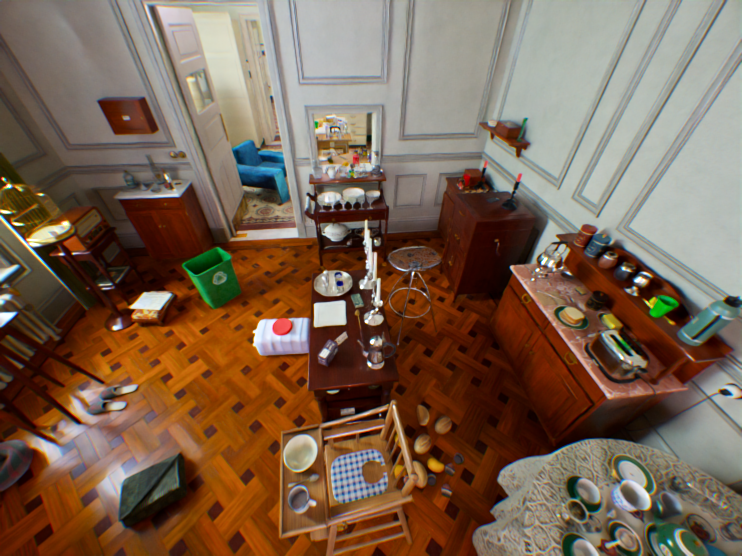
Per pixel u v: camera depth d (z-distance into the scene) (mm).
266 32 2634
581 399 1736
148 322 2935
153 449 2070
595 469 1339
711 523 1198
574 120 2235
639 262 1773
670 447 1724
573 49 2198
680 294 1617
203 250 3581
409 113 3223
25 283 2689
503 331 2516
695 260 1538
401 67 2937
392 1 2608
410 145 3450
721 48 1378
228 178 3974
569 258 2295
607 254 1825
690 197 1540
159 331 2851
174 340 2772
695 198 1519
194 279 2846
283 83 2913
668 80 1596
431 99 3157
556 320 1916
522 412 2279
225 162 3906
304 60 2812
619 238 1945
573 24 2182
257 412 2269
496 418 2243
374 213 3119
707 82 1437
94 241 2706
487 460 2029
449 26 2768
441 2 2650
